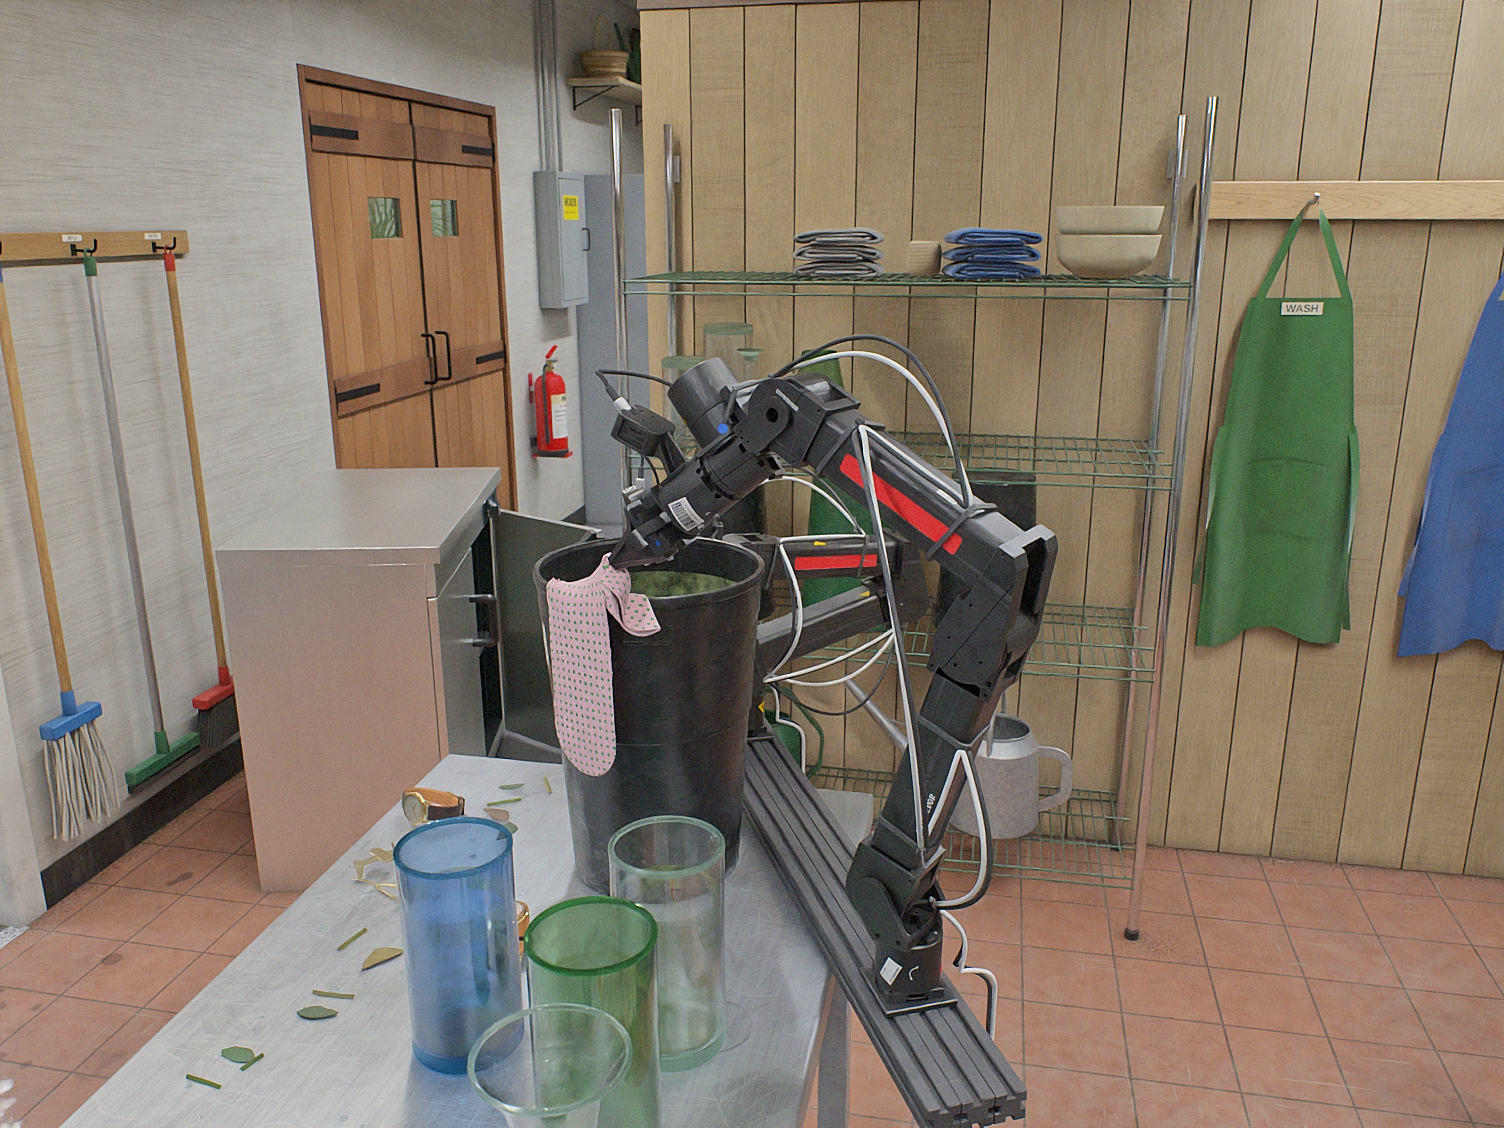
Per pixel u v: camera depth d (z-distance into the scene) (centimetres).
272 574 267.4
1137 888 265.3
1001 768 276.7
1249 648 290.4
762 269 289.8
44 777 278.8
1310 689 290.0
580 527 333.8
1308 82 255.3
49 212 271.0
